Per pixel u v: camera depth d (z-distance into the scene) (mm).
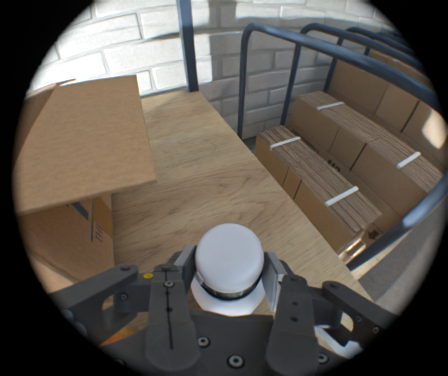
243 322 59
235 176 328
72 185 99
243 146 385
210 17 513
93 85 199
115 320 72
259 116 856
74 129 137
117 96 181
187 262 102
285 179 631
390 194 513
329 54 300
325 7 624
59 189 96
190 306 196
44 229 119
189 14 419
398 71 218
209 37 550
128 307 78
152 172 112
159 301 57
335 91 799
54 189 95
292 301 63
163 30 486
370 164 548
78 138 129
